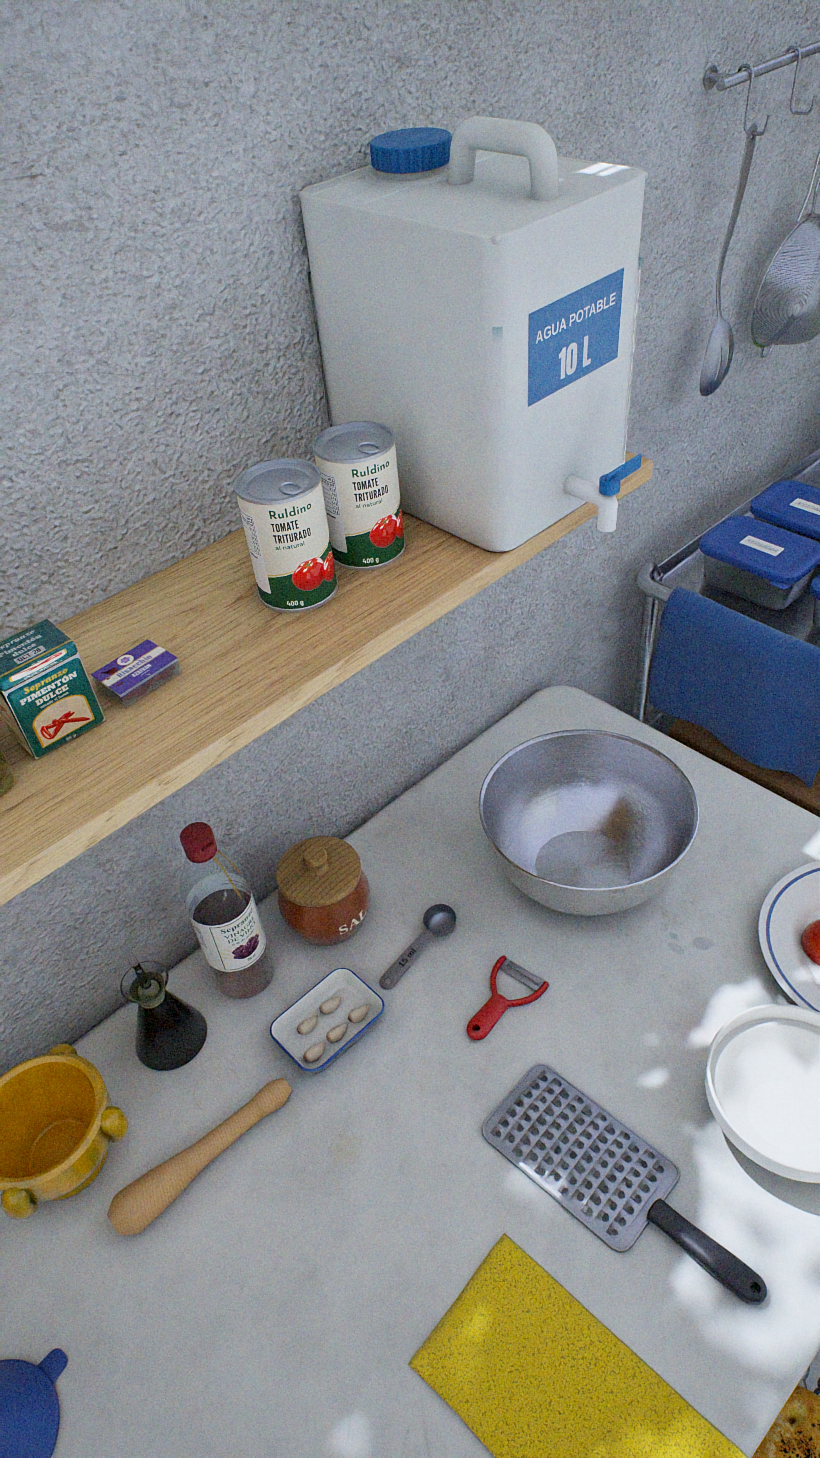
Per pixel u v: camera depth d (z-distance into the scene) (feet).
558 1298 2.896
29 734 2.346
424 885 4.059
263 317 2.845
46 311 2.409
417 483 2.976
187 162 2.485
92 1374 2.867
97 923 3.533
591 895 3.529
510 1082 3.399
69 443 2.606
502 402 2.568
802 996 3.470
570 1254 2.985
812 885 3.821
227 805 3.730
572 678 5.215
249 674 2.581
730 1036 3.274
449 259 2.405
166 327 2.648
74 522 2.723
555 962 3.735
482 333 2.456
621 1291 2.902
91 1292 3.027
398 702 4.201
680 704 4.910
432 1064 3.472
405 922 3.930
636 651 5.608
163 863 3.630
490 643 4.493
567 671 5.139
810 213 4.456
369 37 2.680
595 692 5.485
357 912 3.773
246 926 3.471
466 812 4.337
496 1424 2.684
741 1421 2.657
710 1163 3.146
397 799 4.438
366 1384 2.787
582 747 4.115
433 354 2.624
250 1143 3.321
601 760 4.130
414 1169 3.209
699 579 5.041
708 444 5.063
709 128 3.877
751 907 3.844
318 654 2.619
